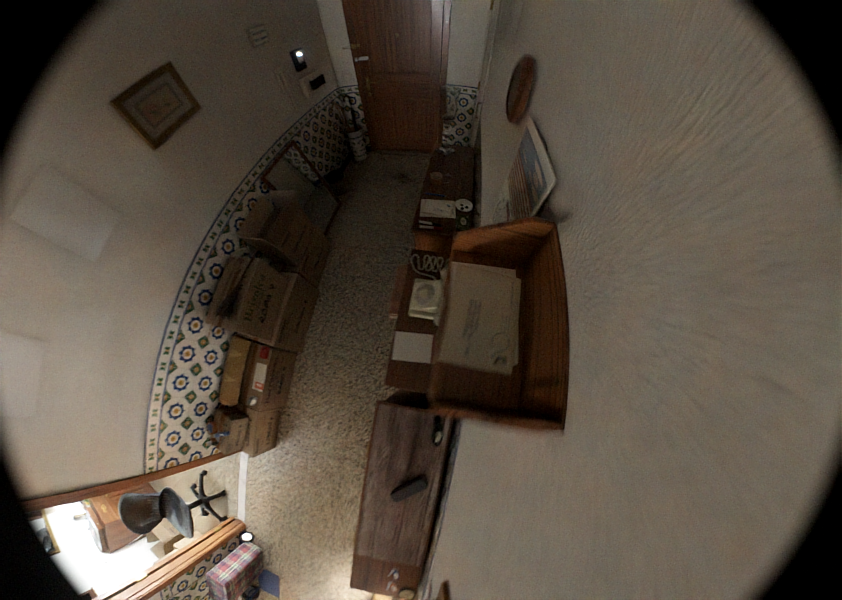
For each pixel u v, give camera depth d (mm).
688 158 56
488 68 879
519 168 367
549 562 95
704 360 54
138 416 471
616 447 97
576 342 179
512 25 358
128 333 473
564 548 92
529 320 291
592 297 164
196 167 683
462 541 294
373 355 1645
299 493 1226
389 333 1705
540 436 199
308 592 815
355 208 2160
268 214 1337
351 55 1275
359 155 2393
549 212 263
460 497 410
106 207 287
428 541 523
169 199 592
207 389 980
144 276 546
